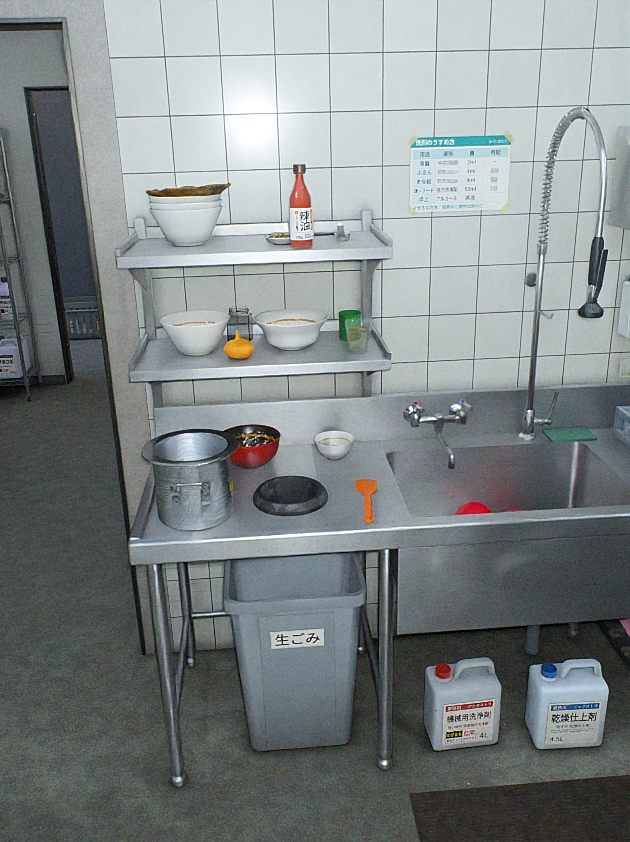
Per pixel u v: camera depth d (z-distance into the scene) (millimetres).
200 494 1944
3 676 2687
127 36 2078
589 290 1957
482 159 2264
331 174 2246
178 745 2167
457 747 2316
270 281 2342
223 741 2377
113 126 2154
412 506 2503
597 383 2538
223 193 2241
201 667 2706
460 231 2335
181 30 2083
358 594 2117
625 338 2499
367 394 2459
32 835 2076
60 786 2229
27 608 3068
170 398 2448
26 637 2892
